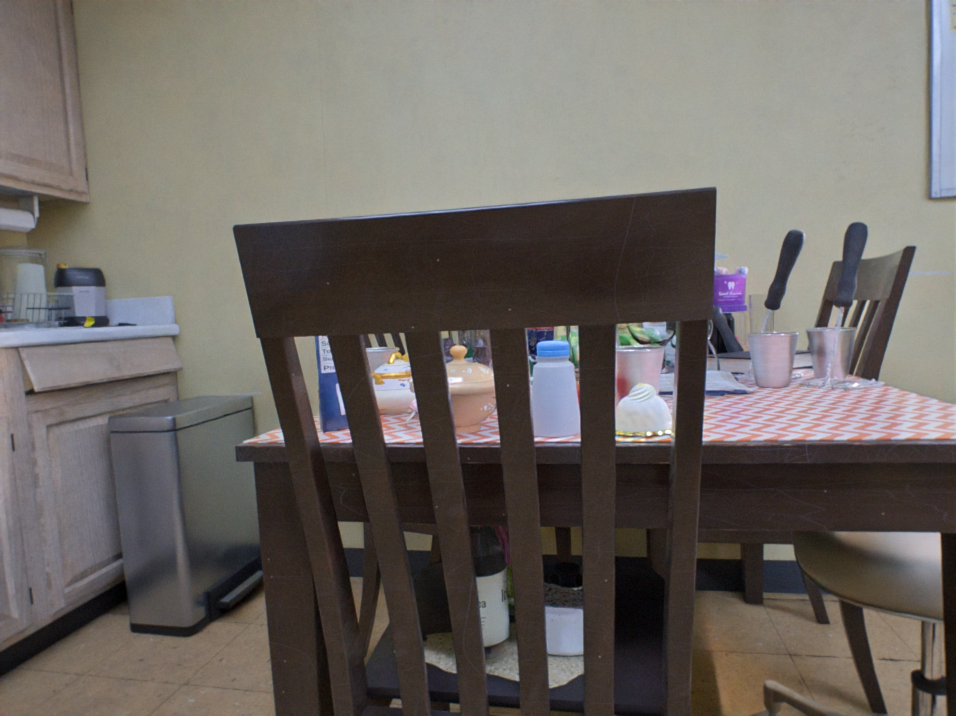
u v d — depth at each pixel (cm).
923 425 66.5
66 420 170.0
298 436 61.7
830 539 85.5
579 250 48.9
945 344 171.0
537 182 188.5
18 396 158.0
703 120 177.8
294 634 76.6
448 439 57.7
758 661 150.4
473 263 50.1
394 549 64.1
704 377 52.8
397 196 197.3
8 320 183.9
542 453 67.0
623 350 78.4
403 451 70.0
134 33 209.8
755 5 172.3
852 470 63.0
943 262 169.3
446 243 49.8
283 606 76.5
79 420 175.5
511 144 188.9
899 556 78.4
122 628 181.1
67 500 169.4
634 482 67.4
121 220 217.4
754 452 62.8
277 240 53.8
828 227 174.1
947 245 168.7
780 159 174.8
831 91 170.7
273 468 75.0
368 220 50.5
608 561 60.3
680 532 57.8
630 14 178.9
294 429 61.5
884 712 128.4
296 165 202.9
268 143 204.1
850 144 171.0
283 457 73.0
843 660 148.8
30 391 167.1
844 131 171.0
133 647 170.0
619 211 47.8
